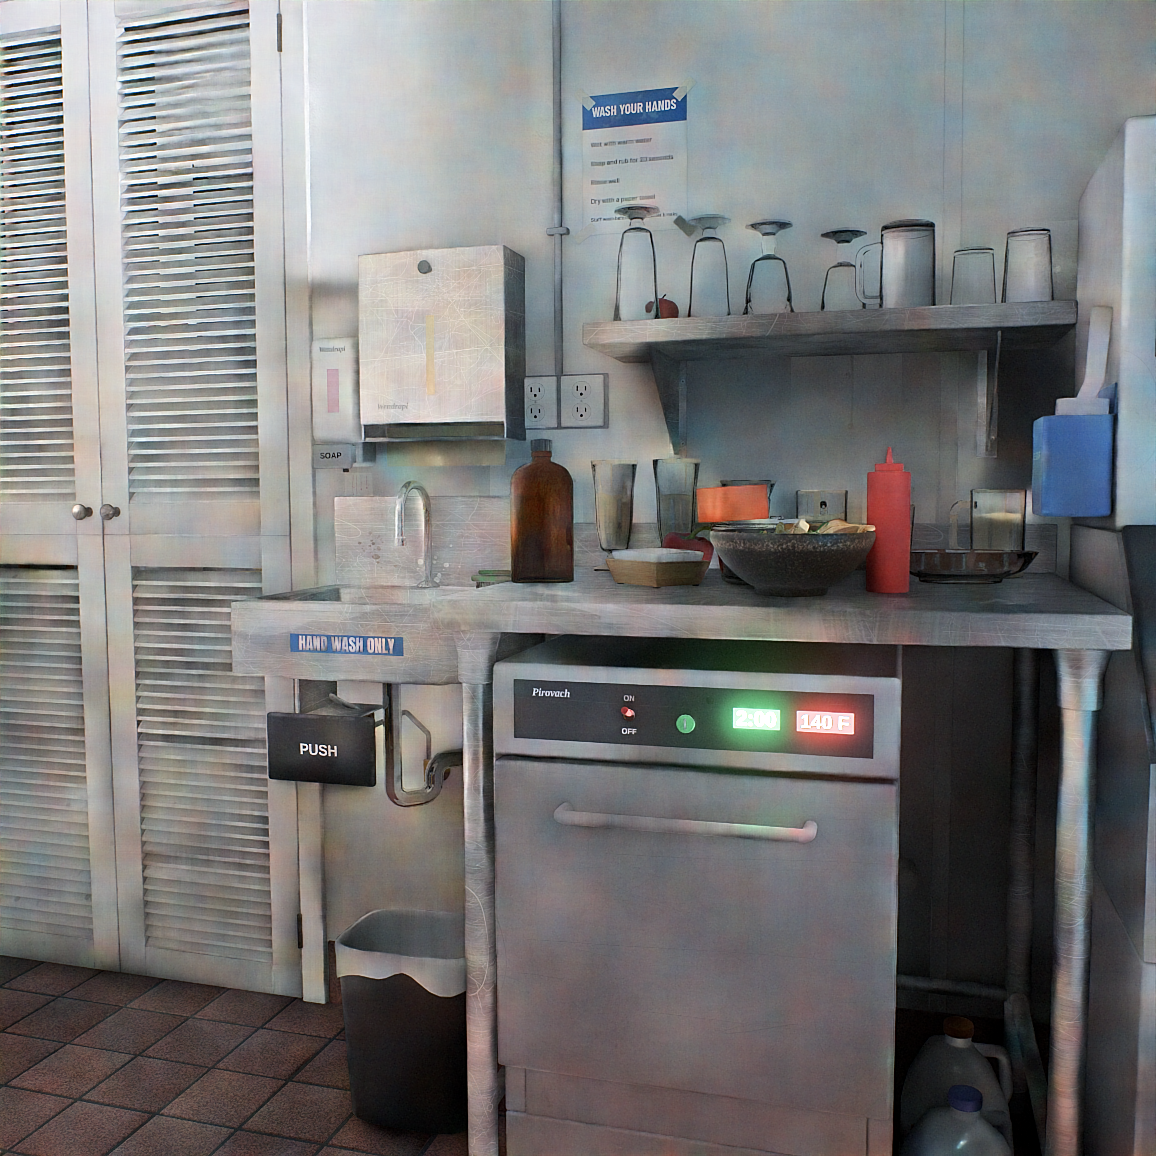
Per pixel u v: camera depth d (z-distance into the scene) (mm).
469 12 2034
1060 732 1256
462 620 1403
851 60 1855
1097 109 1757
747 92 1906
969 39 1802
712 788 1335
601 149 1983
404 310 1983
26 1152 1738
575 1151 1455
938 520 1869
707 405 1964
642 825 1315
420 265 1940
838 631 1274
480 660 1431
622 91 1966
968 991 1842
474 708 1439
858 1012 1305
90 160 2265
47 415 2341
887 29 1836
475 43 2035
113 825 2364
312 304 2164
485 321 1942
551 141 2009
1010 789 1813
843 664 1374
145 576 2311
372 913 1947
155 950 2356
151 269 2247
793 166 1894
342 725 1742
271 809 2251
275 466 2194
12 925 2465
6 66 2318
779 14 1882
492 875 1465
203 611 2287
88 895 2412
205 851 2315
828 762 1298
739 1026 1346
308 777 1766
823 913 1308
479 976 1465
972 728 1877
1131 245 1377
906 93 1835
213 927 2317
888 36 1836
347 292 2142
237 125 2182
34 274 2343
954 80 1810
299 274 2150
